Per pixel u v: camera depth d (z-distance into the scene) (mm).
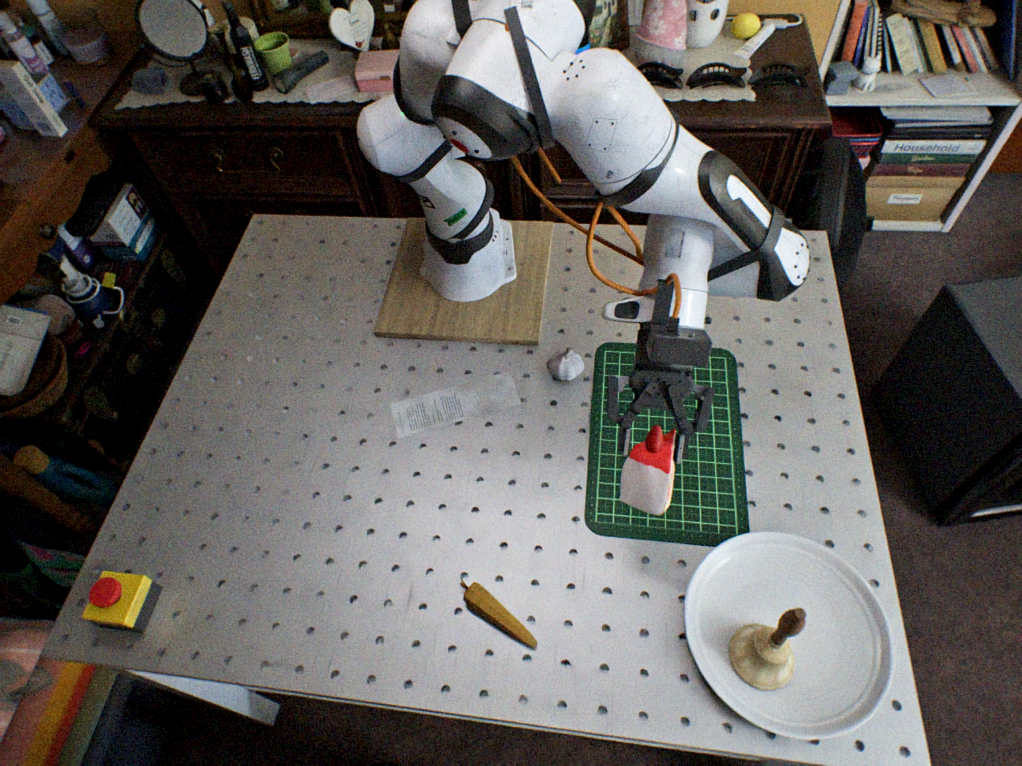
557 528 1004
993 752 1465
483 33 665
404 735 1582
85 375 1881
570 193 1801
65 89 1881
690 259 824
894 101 1965
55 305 1873
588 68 655
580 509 1018
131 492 1101
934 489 1737
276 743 1596
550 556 980
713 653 874
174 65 1892
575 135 684
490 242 1195
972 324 1519
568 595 946
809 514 983
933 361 1667
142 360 2101
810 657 867
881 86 2001
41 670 1263
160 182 1941
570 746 1540
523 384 1156
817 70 1633
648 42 1591
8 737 1197
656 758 1512
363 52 1740
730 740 829
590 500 1022
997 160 2399
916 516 1774
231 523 1054
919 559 1710
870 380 2019
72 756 1236
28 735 1208
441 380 1175
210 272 2278
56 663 1275
